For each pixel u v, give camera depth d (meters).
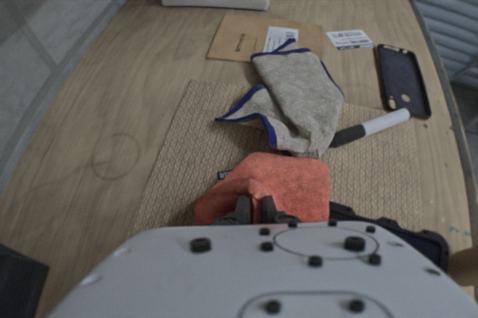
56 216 0.287
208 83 0.366
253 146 0.317
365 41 0.411
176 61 0.397
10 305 0.204
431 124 0.330
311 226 0.094
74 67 0.415
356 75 0.373
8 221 0.284
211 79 0.375
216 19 0.447
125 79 0.385
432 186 0.288
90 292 0.051
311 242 0.074
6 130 0.301
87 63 0.411
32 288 0.229
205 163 0.308
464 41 1.154
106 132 0.340
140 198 0.296
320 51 0.392
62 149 0.331
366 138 0.317
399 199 0.279
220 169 0.304
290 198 0.259
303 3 0.468
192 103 0.350
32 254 0.265
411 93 0.352
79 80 0.393
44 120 0.358
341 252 0.065
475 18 1.012
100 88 0.380
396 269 0.053
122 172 0.312
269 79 0.334
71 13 0.370
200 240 0.071
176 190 0.294
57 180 0.310
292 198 0.258
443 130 0.325
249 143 0.319
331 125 0.292
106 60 0.411
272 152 0.312
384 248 0.067
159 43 0.421
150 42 0.425
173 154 0.316
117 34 0.444
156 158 0.314
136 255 0.071
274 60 0.355
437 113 0.338
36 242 0.272
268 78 0.336
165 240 0.083
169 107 0.354
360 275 0.052
